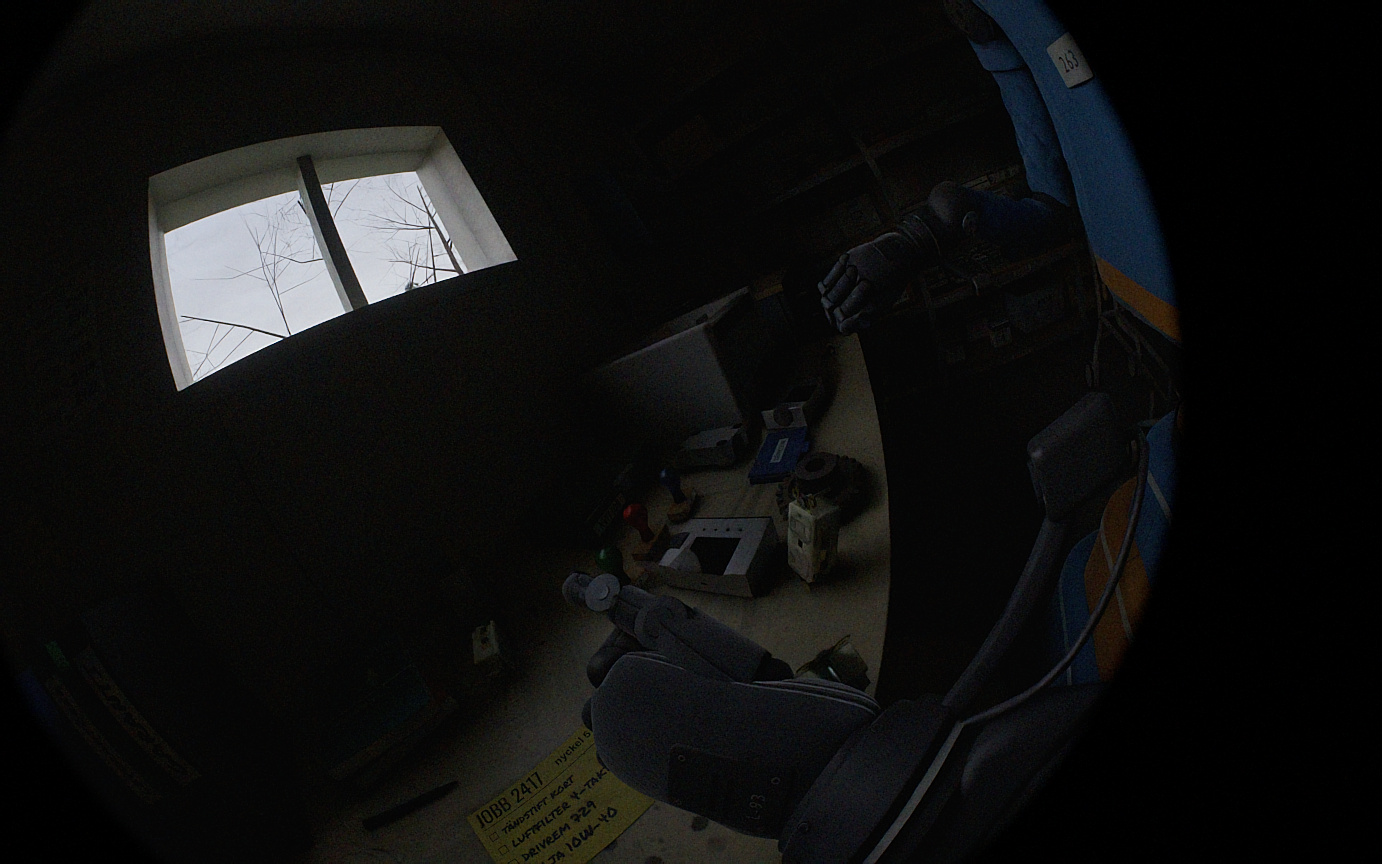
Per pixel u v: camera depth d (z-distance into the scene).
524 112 1.121
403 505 0.566
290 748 0.227
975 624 0.330
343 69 0.638
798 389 0.532
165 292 0.395
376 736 0.224
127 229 0.266
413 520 0.569
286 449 0.459
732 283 0.987
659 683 0.087
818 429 0.454
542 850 0.105
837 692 0.055
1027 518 0.366
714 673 0.082
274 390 0.465
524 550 0.618
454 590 0.426
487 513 0.664
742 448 0.529
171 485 0.308
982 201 0.165
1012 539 0.382
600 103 1.647
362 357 0.582
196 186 0.422
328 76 0.604
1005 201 0.147
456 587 0.427
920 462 0.933
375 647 0.406
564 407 0.862
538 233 0.969
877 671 0.129
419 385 0.643
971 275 0.198
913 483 0.888
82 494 0.172
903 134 0.754
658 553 0.423
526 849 0.108
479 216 0.898
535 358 0.844
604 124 1.556
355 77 0.663
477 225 0.917
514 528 0.692
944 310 1.194
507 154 0.983
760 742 0.054
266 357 0.461
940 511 0.698
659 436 0.718
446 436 0.654
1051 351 0.544
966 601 0.402
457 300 0.743
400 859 0.092
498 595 0.467
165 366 0.330
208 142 0.384
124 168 0.231
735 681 0.076
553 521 0.535
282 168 0.595
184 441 0.340
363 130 0.666
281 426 0.461
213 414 0.384
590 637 0.336
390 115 0.724
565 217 1.074
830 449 0.395
